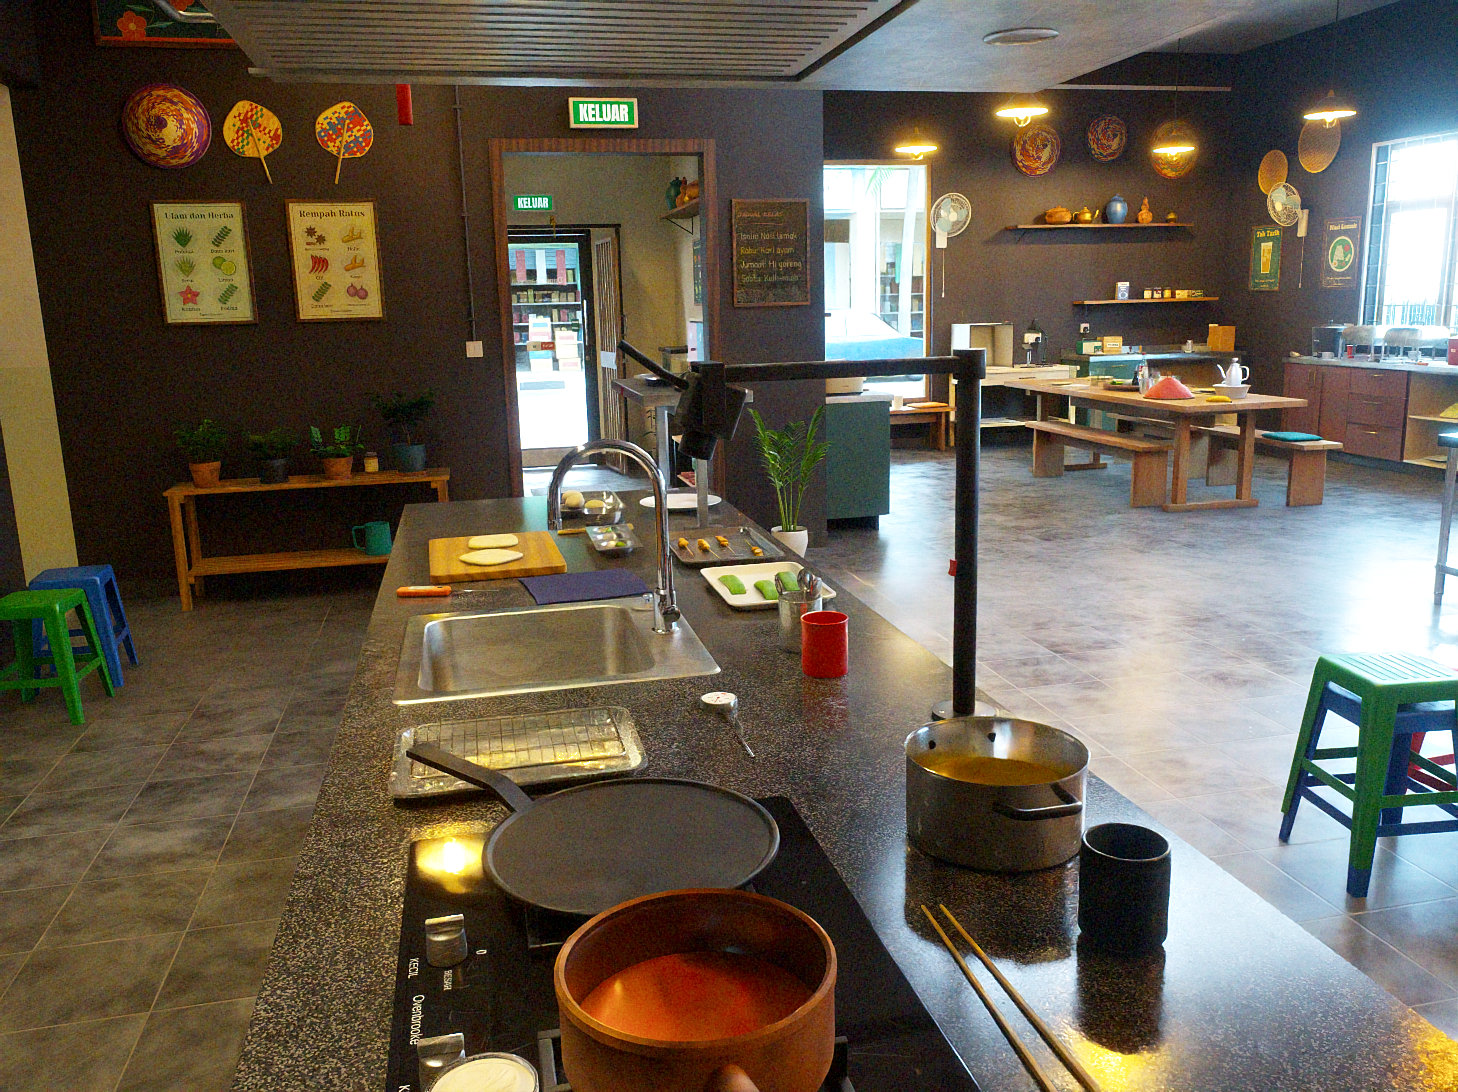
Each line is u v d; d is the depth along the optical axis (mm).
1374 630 5038
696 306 9686
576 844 1162
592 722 1647
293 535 6312
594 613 2292
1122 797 1370
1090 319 11618
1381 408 9228
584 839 1172
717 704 1685
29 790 3714
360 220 6073
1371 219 9879
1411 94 9379
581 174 10247
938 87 1289
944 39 1047
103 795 3659
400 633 2143
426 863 1236
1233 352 11423
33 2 5561
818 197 6597
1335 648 4804
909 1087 867
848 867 1220
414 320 6235
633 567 2626
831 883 1171
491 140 6134
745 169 6474
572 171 10225
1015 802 1179
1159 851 1066
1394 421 9107
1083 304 11570
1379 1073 880
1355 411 9502
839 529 7534
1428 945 2639
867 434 7312
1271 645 4867
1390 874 2959
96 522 6076
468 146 6125
